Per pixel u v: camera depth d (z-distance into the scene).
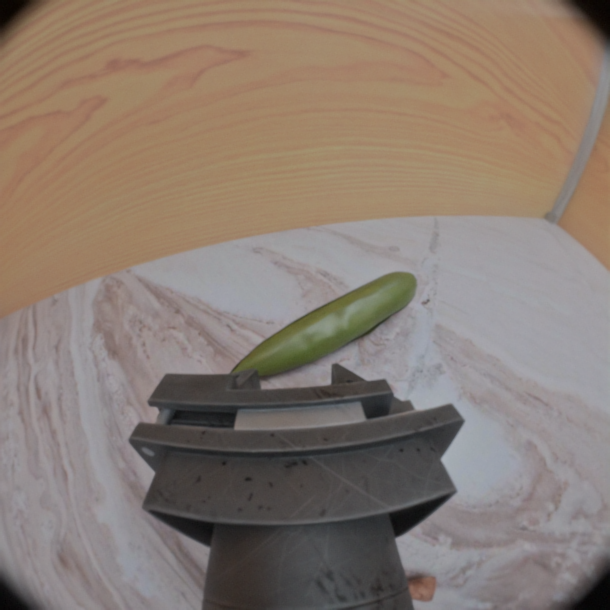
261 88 0.158
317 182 0.253
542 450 0.090
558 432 0.094
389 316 0.173
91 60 0.075
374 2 0.090
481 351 0.159
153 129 0.157
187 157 0.192
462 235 0.288
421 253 0.254
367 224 0.303
